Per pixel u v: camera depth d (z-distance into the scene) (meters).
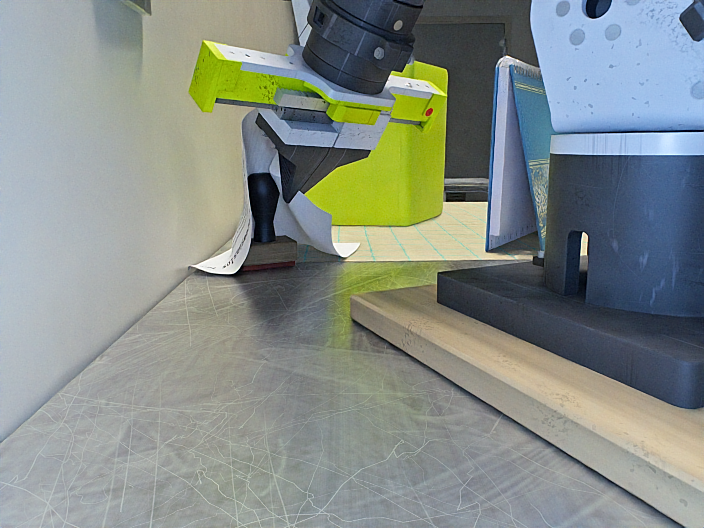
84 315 0.269
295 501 0.161
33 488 0.169
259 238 0.456
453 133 5.969
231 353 0.275
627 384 0.199
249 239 0.422
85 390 0.235
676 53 0.219
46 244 0.235
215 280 0.422
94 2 0.285
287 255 0.459
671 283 0.223
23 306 0.218
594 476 0.172
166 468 0.178
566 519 0.152
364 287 0.397
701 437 0.164
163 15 0.397
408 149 0.653
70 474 0.176
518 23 5.784
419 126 0.450
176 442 0.194
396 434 0.197
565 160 0.249
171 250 0.408
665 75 0.222
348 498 0.162
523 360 0.222
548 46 0.251
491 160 0.497
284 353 0.274
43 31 0.235
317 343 0.288
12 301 0.211
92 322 0.278
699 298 0.222
